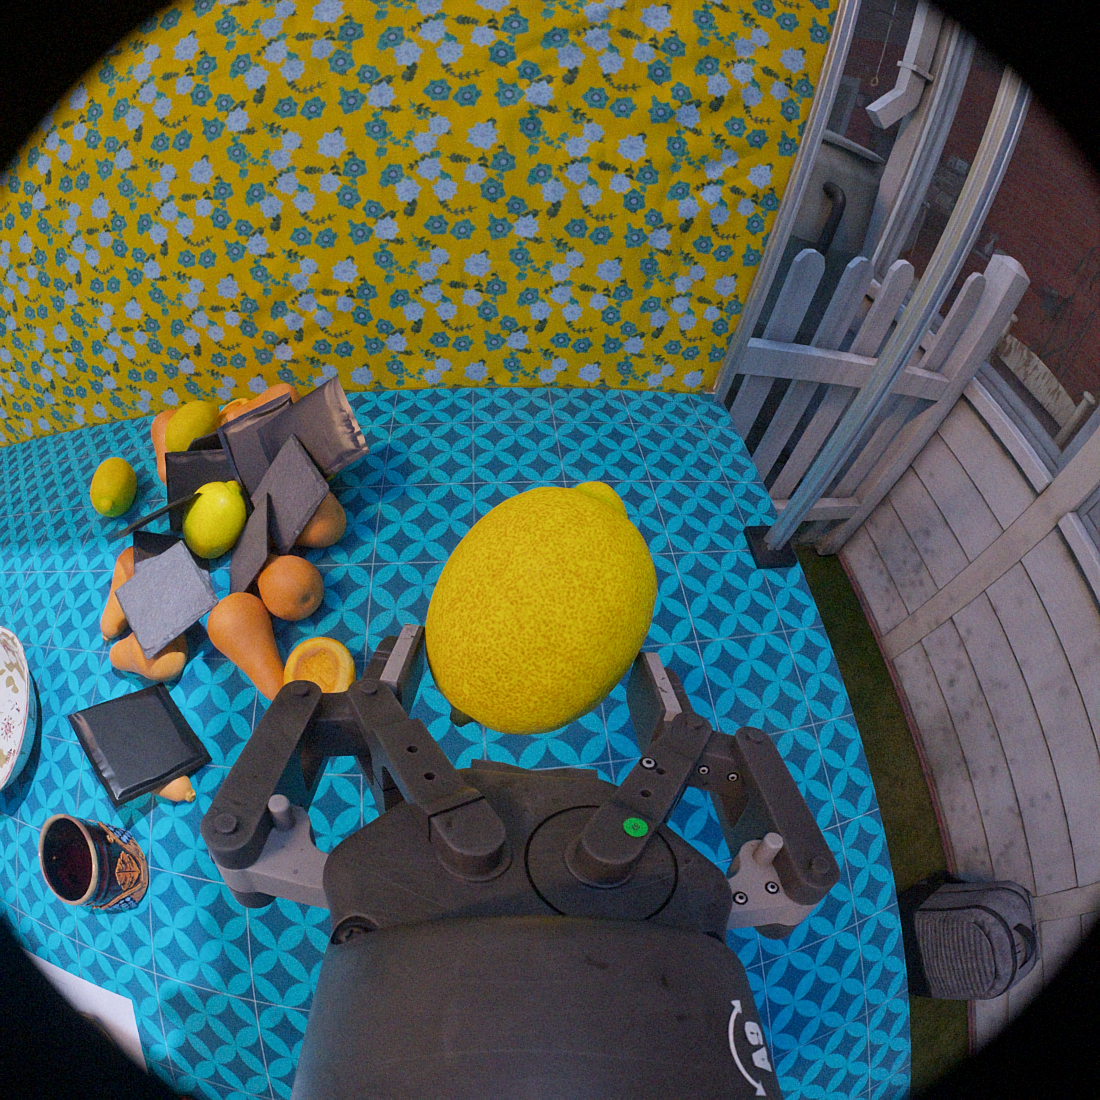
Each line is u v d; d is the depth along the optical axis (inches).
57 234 13.34
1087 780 23.08
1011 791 32.60
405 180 17.76
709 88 14.83
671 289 24.12
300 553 20.69
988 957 19.75
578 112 15.96
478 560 5.95
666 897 3.09
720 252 22.26
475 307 24.04
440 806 3.35
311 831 3.45
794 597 22.05
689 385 29.91
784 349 34.02
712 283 23.86
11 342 16.67
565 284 23.49
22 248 12.63
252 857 2.86
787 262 41.74
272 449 19.80
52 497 20.55
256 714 16.29
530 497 6.41
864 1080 8.43
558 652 5.56
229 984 9.98
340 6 10.03
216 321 21.41
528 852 3.41
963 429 40.83
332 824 14.47
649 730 5.79
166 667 15.06
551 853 3.43
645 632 6.40
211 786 14.30
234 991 9.86
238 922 11.56
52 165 10.10
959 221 9.31
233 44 9.90
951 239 9.89
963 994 20.37
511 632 5.52
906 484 50.80
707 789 5.17
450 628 5.80
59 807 11.70
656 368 28.62
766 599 21.83
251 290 20.56
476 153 17.20
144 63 8.60
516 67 13.95
